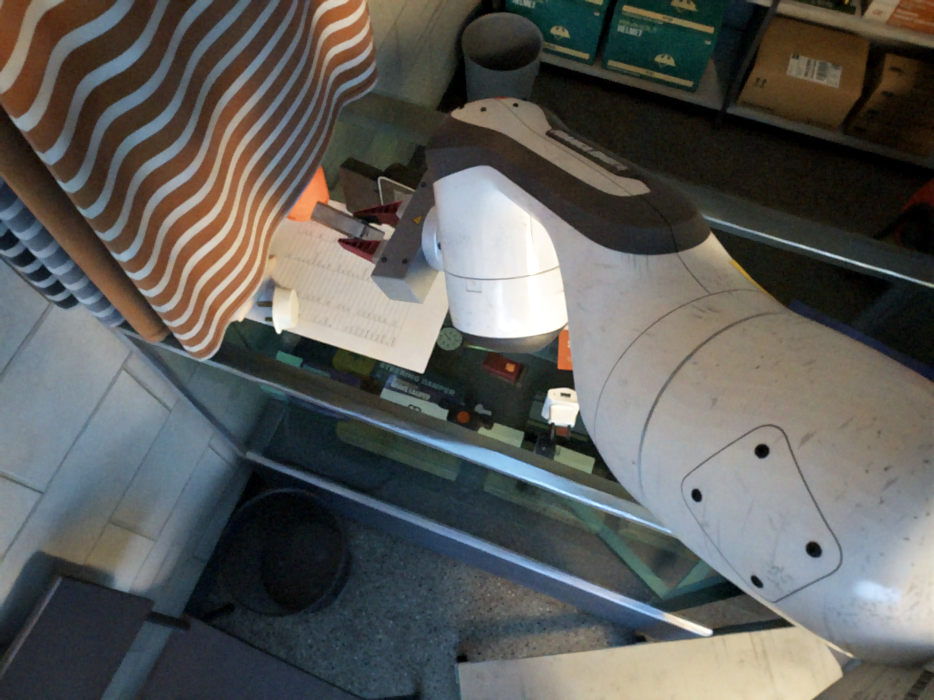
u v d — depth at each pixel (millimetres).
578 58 2255
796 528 226
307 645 1644
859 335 921
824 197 2165
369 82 825
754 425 246
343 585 1695
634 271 322
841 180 2192
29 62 384
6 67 366
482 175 450
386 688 1606
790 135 2240
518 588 1695
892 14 1780
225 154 603
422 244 645
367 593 1691
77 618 994
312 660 1631
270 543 1716
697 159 2227
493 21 2140
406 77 1831
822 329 276
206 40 529
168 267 577
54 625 956
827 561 218
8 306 805
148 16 454
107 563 1202
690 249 326
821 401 237
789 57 2065
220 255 640
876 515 210
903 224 1702
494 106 471
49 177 496
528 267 488
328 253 976
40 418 919
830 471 223
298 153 730
